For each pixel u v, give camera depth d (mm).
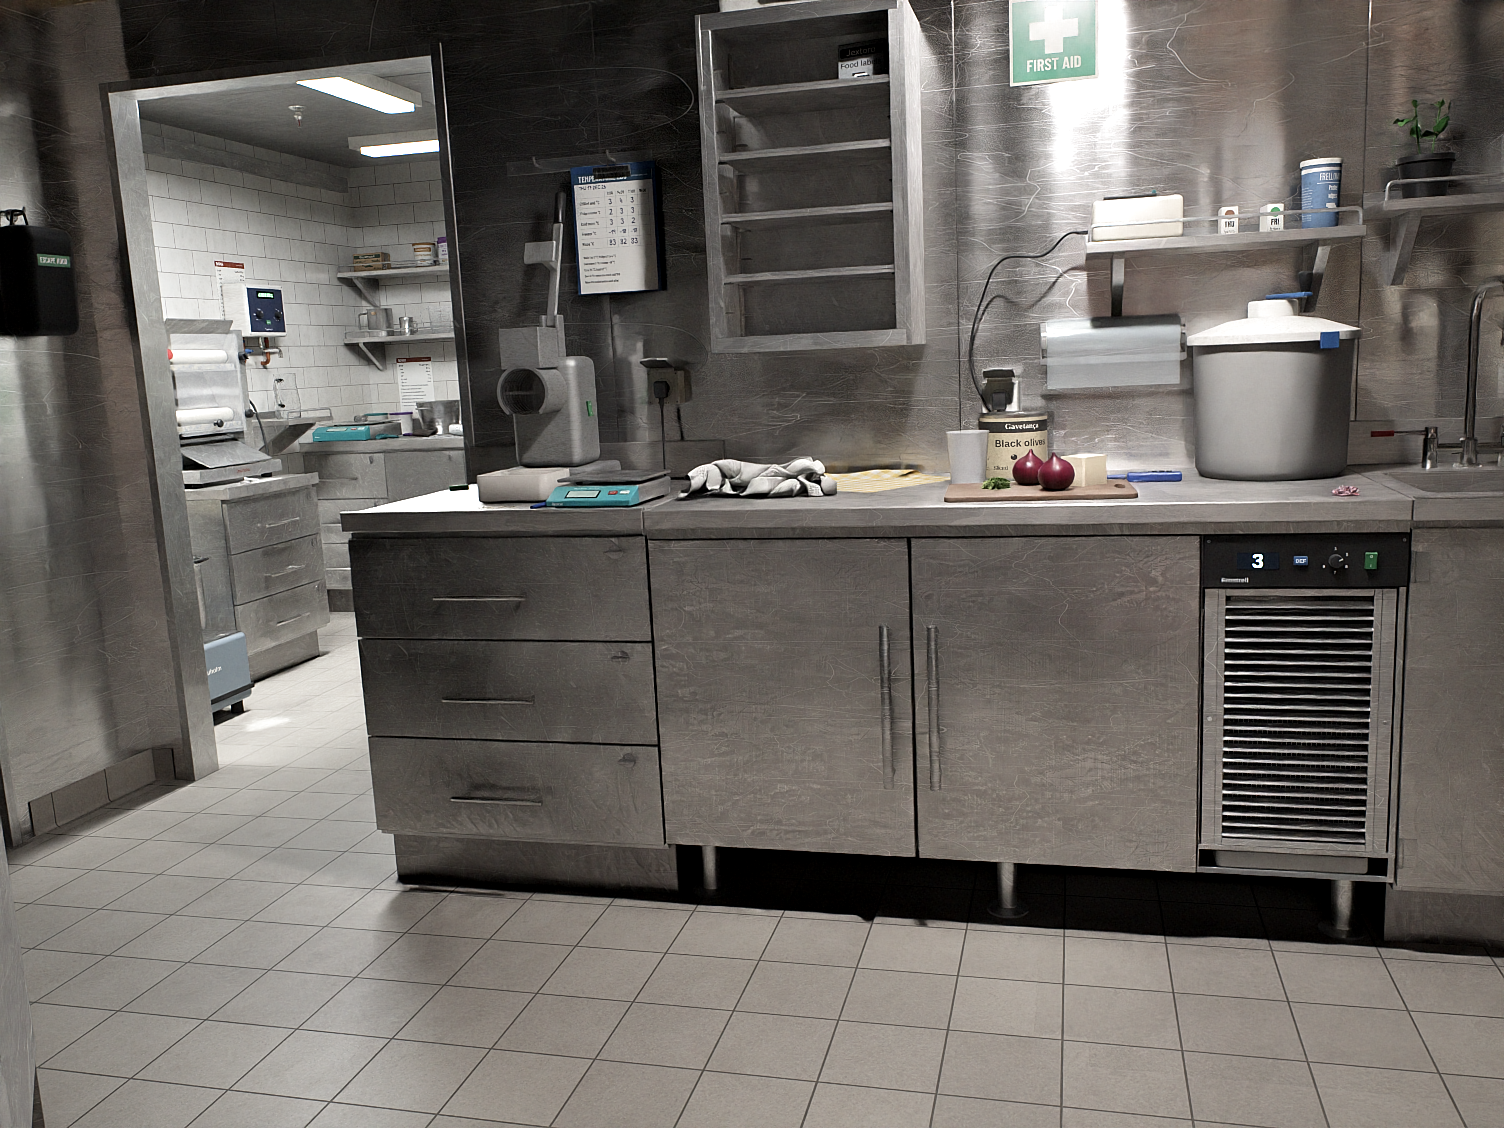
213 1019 2398
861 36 2978
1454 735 2325
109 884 3071
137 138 3604
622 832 2787
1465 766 2330
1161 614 2413
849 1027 2264
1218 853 2483
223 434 5300
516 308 3316
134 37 3452
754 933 2650
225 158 5652
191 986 2533
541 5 3159
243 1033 2341
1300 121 2786
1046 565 2450
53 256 3347
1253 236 2631
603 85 3155
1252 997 2302
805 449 3191
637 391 3274
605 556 2681
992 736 2537
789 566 2579
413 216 6655
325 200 6484
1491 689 2296
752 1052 2198
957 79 2947
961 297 3031
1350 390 2634
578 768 2786
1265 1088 2023
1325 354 2557
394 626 2838
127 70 3475
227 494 4773
